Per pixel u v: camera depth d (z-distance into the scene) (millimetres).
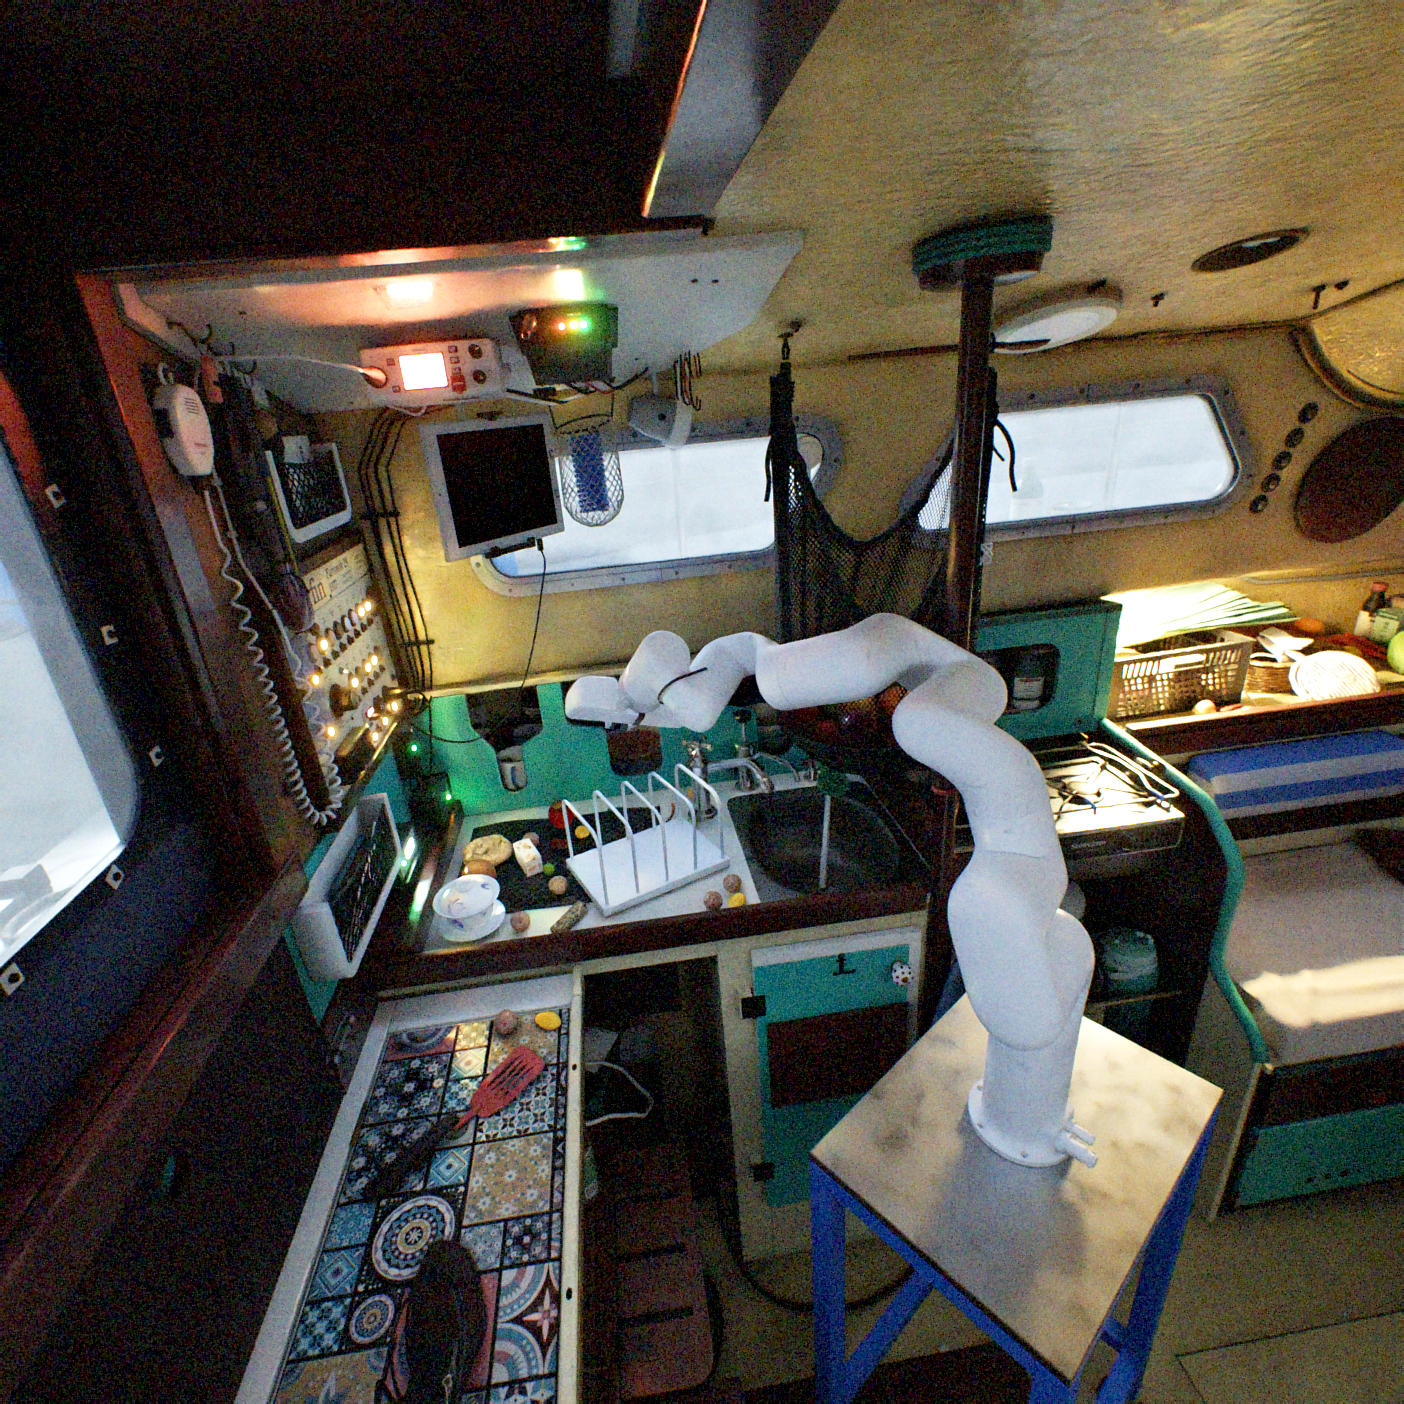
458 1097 957
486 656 1463
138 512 708
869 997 1252
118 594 722
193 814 799
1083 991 815
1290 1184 1486
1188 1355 1315
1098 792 1472
